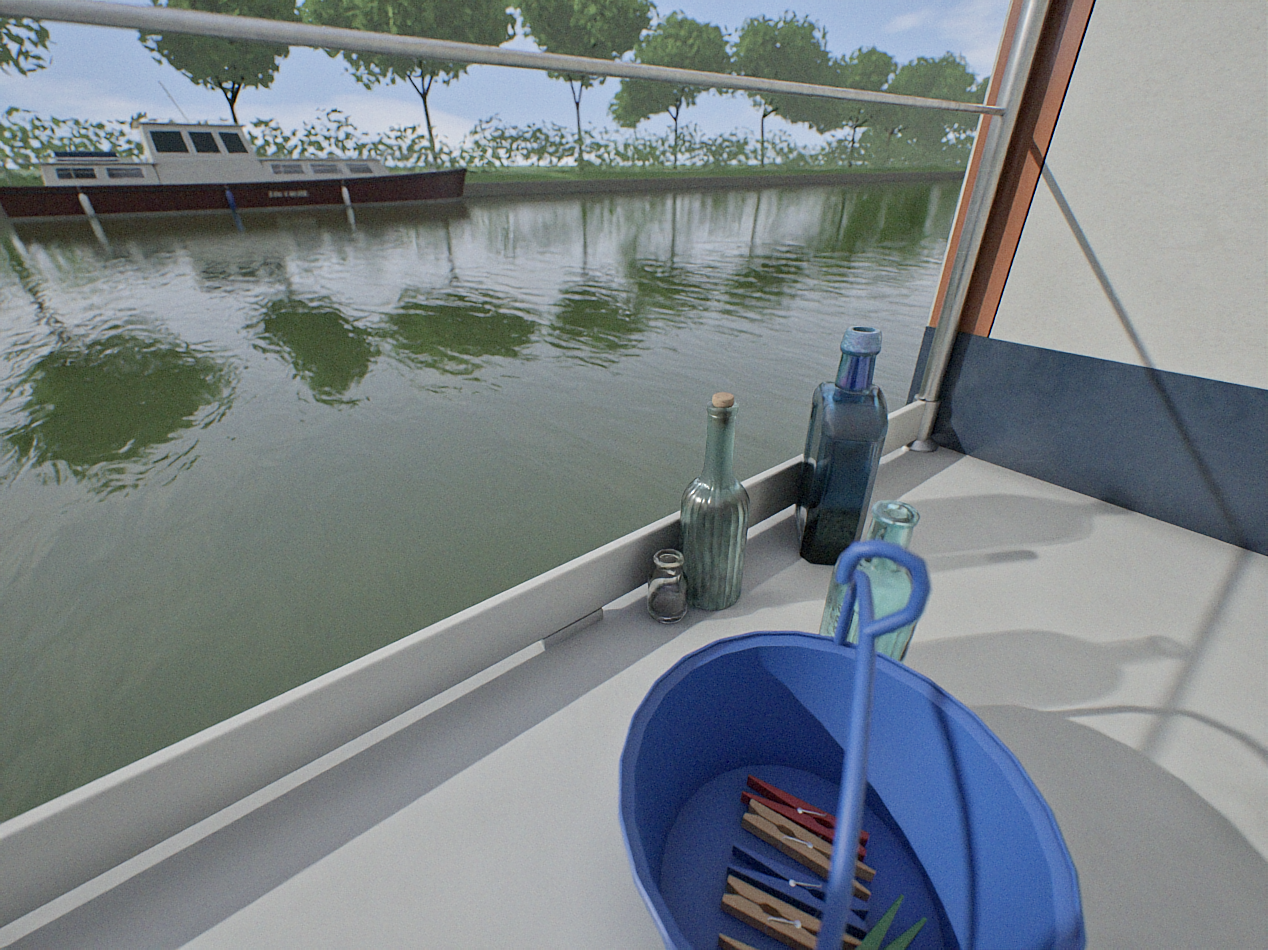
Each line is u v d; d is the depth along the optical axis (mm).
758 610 488
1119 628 462
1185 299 533
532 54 274
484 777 356
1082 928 195
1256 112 465
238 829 330
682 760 322
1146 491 603
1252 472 533
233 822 334
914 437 754
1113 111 532
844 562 185
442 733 385
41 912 294
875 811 329
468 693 414
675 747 313
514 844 320
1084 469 642
